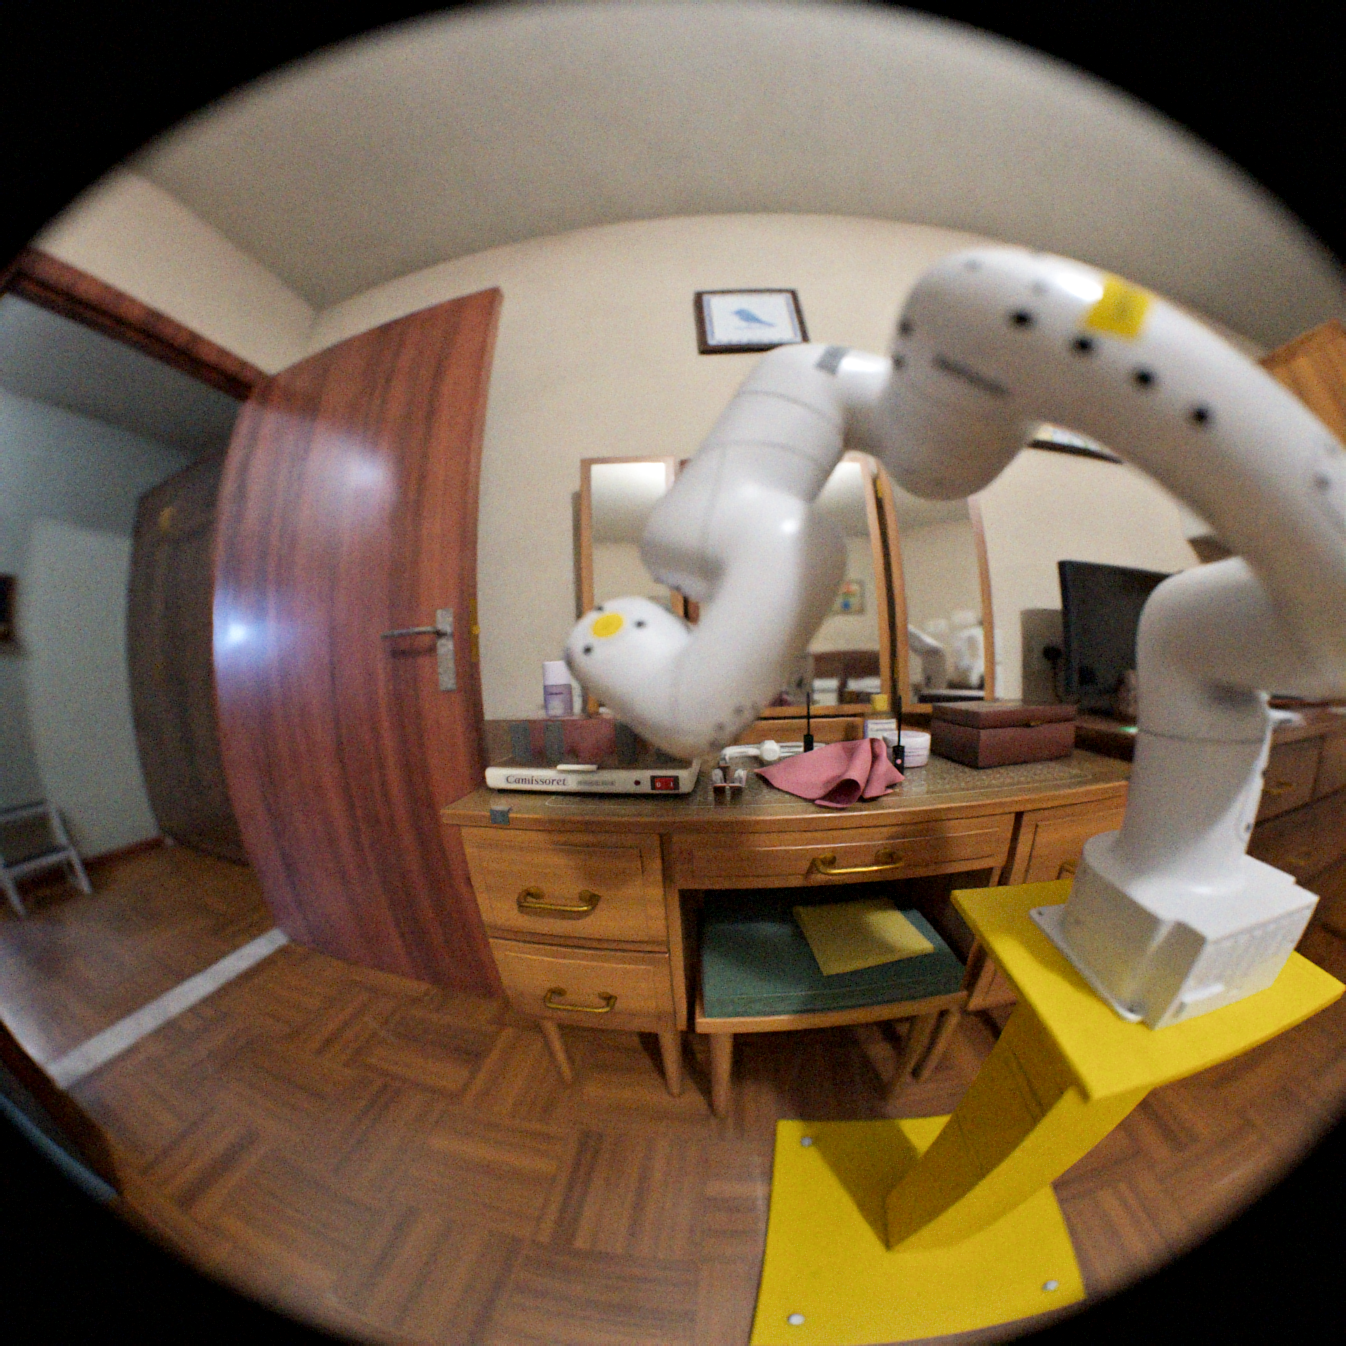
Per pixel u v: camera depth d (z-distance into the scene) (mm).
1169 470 74
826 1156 379
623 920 459
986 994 429
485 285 809
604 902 459
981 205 520
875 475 786
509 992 494
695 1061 641
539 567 869
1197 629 129
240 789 849
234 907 1002
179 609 1156
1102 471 718
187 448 1338
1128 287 54
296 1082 435
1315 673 68
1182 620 139
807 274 736
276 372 813
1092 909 173
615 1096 549
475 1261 171
